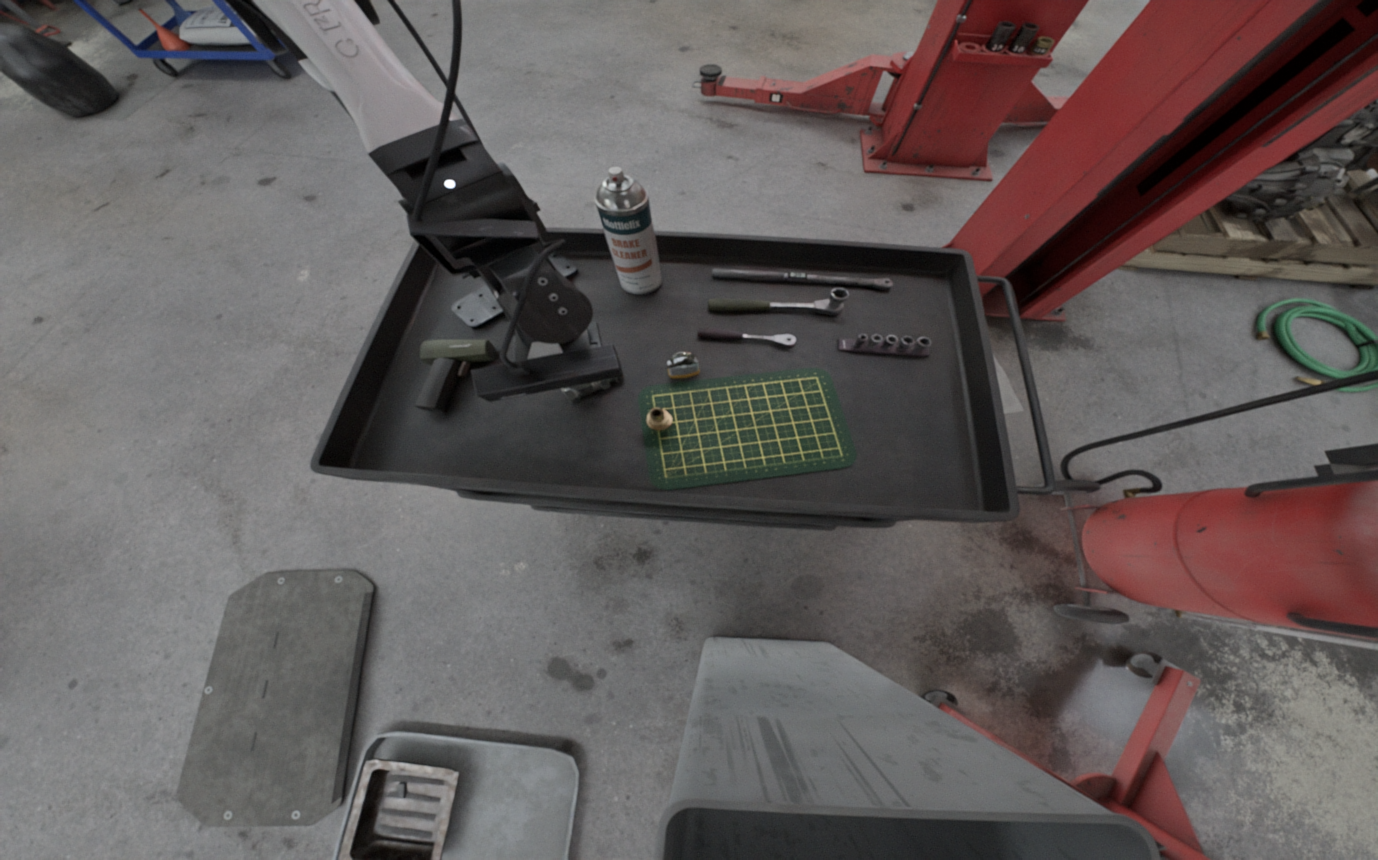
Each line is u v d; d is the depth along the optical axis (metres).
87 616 1.207
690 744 0.503
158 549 1.284
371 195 1.877
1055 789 0.416
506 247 0.288
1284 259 1.550
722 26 2.413
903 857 0.622
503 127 2.052
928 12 2.487
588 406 0.552
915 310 0.607
